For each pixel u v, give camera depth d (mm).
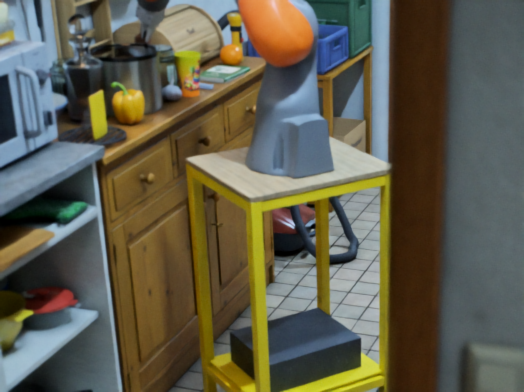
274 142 2855
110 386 3054
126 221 2990
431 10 1168
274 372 3068
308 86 2853
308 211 4420
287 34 2693
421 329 1345
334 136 4971
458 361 1366
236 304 3864
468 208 1272
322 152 2859
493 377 1347
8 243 2520
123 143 2887
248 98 3673
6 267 2436
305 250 4453
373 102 5226
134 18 3769
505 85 1195
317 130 2824
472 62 1195
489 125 1220
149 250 3147
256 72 3658
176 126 3202
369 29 5029
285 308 3958
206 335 3241
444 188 1270
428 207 1270
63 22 3317
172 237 3279
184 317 3438
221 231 3625
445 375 1381
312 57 2863
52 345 2768
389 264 1343
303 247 4486
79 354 3038
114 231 2933
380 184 2934
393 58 1205
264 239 4012
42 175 2525
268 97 2837
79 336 3009
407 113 1228
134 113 3014
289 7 2705
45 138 2690
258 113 2871
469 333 1344
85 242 2862
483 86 1203
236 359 3242
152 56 3091
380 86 5180
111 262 2941
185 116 3193
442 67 1192
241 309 3916
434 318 1333
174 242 3297
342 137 4960
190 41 3607
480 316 1329
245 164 2960
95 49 3144
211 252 3565
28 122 2612
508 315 1317
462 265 1306
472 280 1311
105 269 2885
